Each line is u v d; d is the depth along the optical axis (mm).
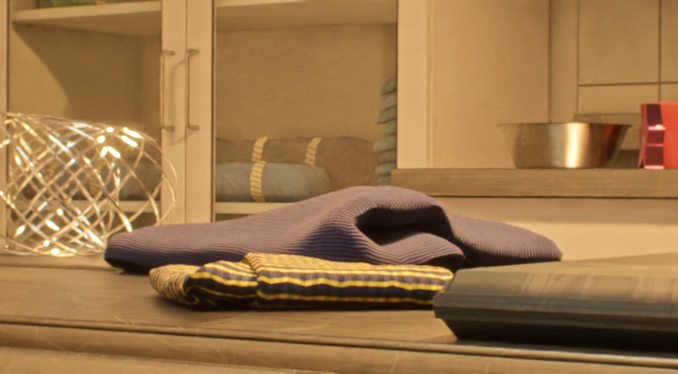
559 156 2397
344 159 2658
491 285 518
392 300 651
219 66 2793
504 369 503
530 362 499
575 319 498
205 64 2800
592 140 2392
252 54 2755
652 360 478
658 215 2181
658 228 2181
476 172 2298
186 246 883
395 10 2605
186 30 2827
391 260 838
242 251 858
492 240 925
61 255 1096
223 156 2789
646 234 2190
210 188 2801
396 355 524
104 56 2930
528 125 2400
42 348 606
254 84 2753
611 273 512
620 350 495
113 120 2919
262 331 553
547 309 502
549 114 2934
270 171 2737
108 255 902
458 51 2653
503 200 2304
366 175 2636
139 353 581
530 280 513
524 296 508
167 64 2844
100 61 2935
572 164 2400
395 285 651
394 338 530
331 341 537
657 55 2816
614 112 2859
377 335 540
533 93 2878
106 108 2928
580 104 2894
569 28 2912
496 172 2281
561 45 2921
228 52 2782
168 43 2843
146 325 580
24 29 3033
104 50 2930
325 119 2677
